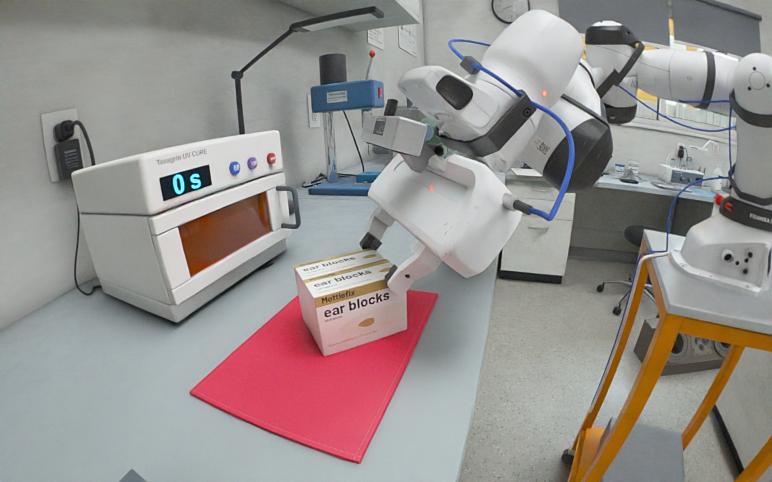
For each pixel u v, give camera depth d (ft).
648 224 7.349
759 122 0.921
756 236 1.130
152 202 0.900
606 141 1.020
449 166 0.873
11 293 1.012
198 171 1.064
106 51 1.335
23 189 1.047
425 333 1.040
